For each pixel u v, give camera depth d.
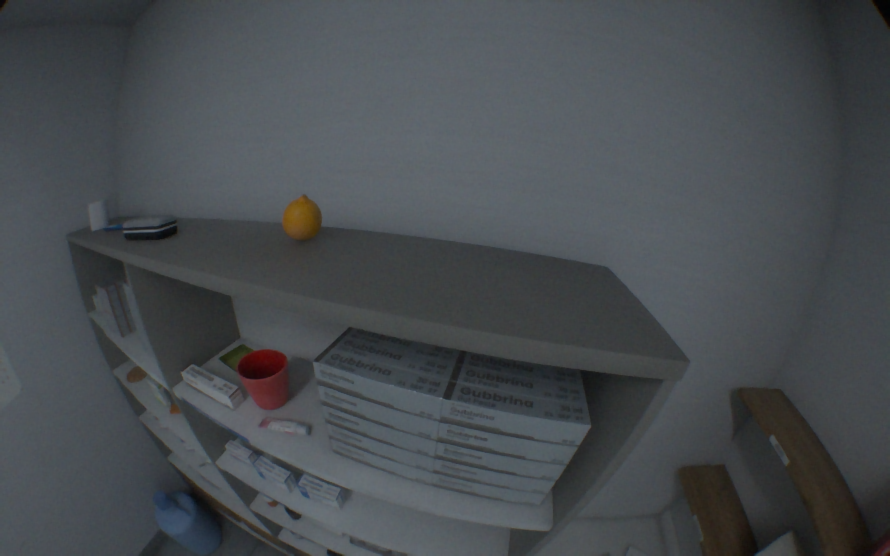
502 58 0.369
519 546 0.447
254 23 0.399
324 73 0.431
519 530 0.492
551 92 0.375
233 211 0.592
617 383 0.302
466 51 0.375
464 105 0.414
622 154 0.384
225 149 0.535
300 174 0.520
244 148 0.524
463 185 0.466
